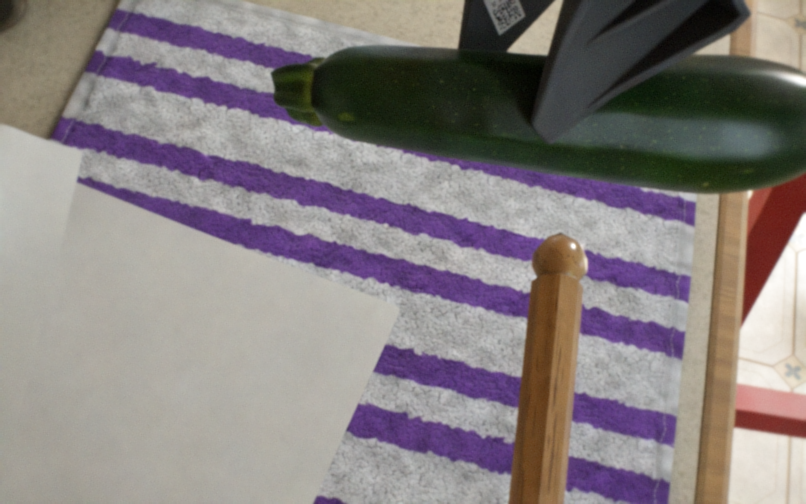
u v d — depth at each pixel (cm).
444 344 62.4
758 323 186.1
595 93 48.9
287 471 57.3
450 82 49.6
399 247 65.4
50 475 55.6
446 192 67.9
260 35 72.7
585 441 60.4
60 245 62.5
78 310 60.6
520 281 65.2
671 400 62.3
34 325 59.7
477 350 62.5
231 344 60.7
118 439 57.0
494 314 63.9
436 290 64.2
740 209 70.6
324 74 50.3
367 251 65.0
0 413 56.9
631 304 65.4
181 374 59.4
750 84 50.4
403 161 68.7
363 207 66.6
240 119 68.9
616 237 67.8
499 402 61.0
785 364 182.6
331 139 68.9
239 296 62.3
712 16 48.1
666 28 48.6
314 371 60.5
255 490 56.6
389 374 61.0
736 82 50.3
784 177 51.7
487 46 52.7
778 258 131.9
